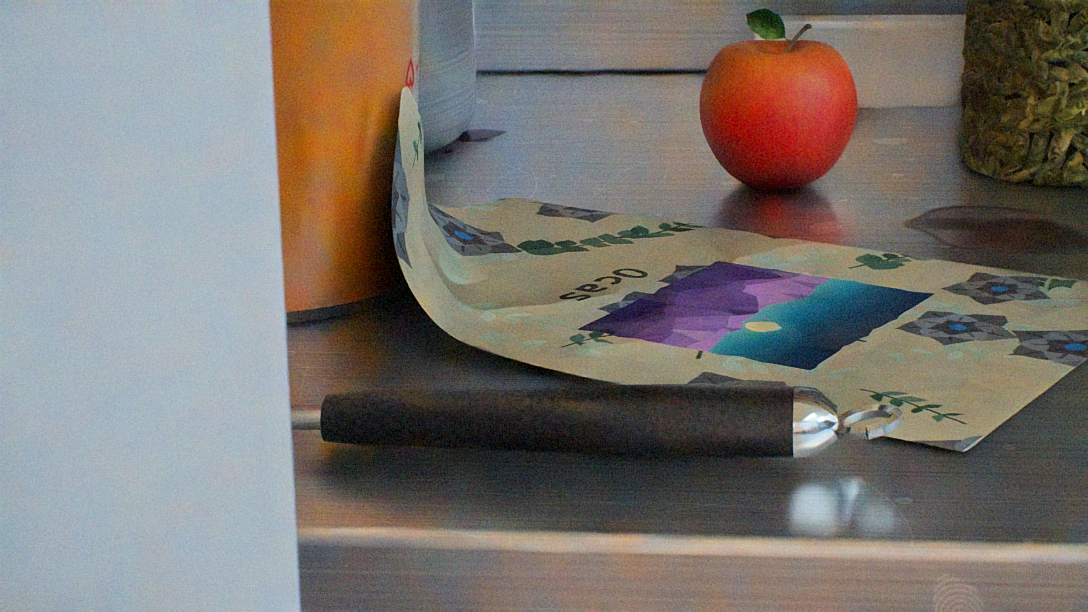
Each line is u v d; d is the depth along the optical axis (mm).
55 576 230
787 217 795
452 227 758
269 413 330
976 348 638
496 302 690
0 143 212
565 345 647
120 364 252
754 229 779
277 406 335
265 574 329
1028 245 752
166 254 271
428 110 882
